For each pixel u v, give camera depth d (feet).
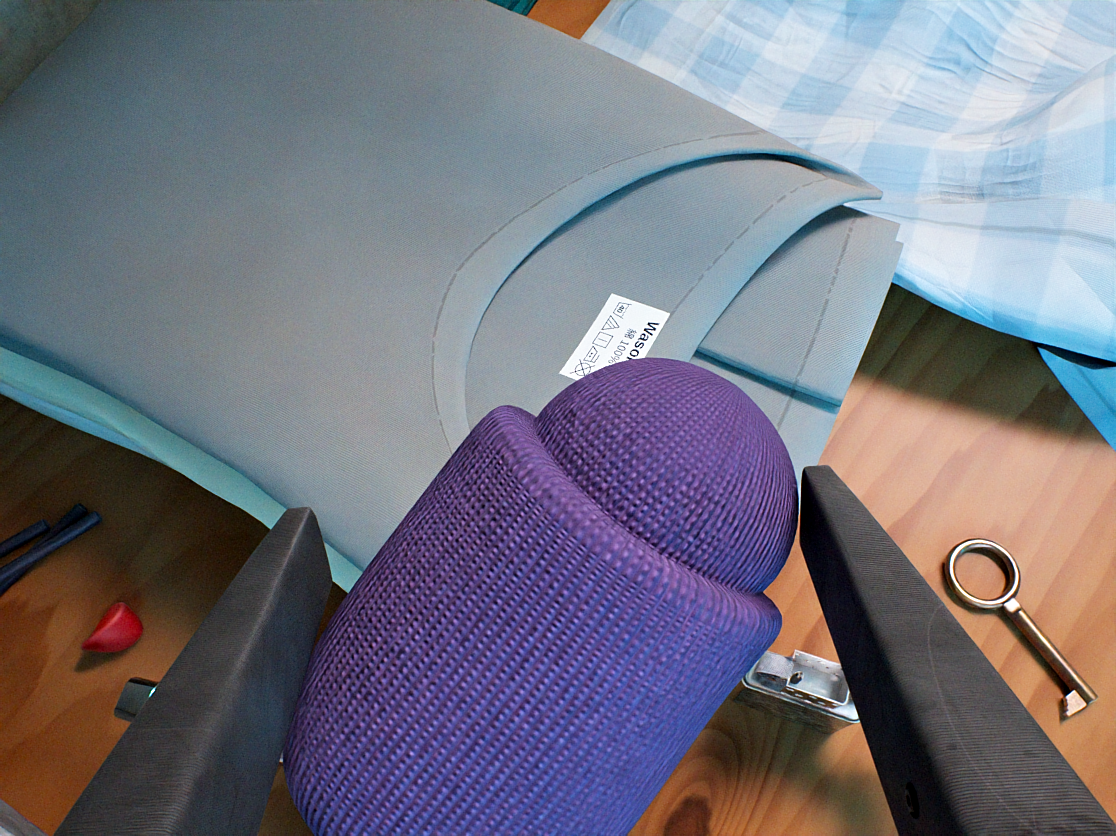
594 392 0.471
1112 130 1.203
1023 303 1.112
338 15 1.155
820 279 1.024
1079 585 1.119
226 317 1.000
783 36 1.458
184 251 1.049
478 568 0.446
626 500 0.443
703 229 1.032
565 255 1.066
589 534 0.428
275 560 0.457
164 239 1.054
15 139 1.068
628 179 1.045
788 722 1.075
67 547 1.200
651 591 0.428
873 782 1.046
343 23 1.152
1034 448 1.188
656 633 0.433
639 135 1.051
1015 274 1.123
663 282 1.039
